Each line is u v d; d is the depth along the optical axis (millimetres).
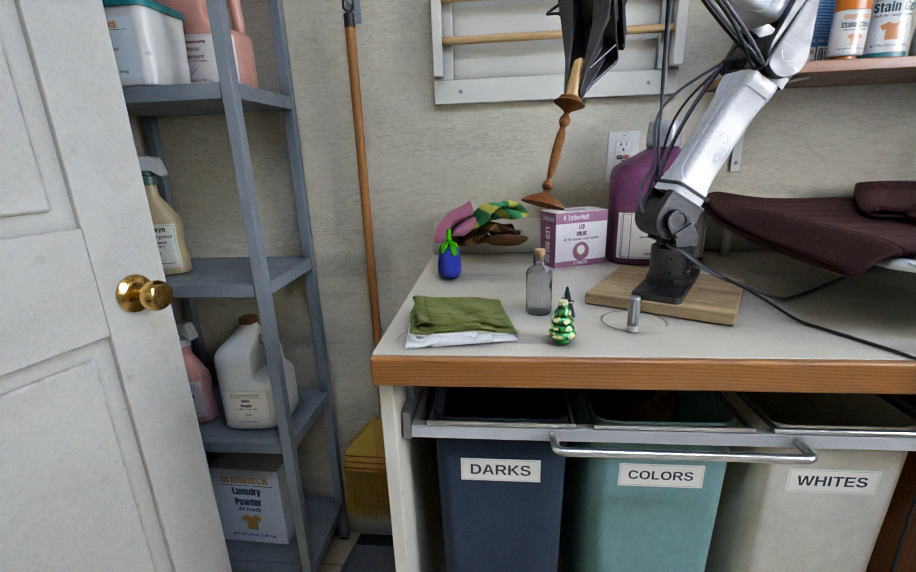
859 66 750
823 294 742
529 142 1059
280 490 1181
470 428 643
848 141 996
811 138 1001
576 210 952
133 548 815
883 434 587
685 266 717
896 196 830
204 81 945
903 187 931
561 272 931
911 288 756
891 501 715
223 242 1206
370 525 1424
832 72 763
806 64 756
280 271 1022
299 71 1062
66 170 673
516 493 699
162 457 852
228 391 1060
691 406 787
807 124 994
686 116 721
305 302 1235
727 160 1030
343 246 1177
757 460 569
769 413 949
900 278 812
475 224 933
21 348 637
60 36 654
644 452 584
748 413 669
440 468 711
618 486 677
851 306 685
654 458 582
